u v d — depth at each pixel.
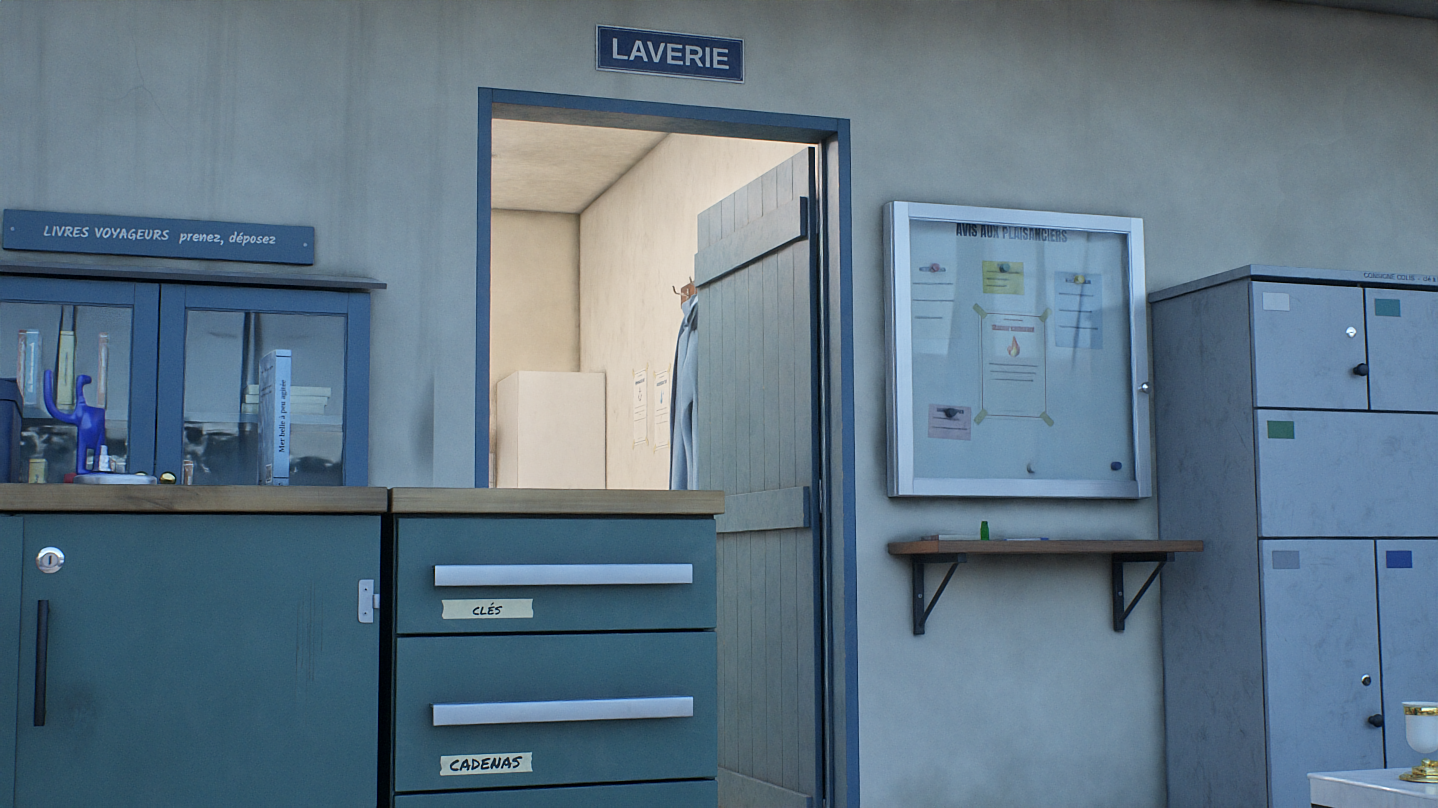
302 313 3.633
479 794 1.926
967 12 4.528
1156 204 4.662
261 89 3.904
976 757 4.324
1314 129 4.860
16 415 2.002
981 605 4.371
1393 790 2.594
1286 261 4.784
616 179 6.937
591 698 1.973
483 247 4.037
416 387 3.953
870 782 4.224
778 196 4.703
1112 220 4.529
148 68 3.827
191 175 3.835
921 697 4.291
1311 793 2.780
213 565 1.857
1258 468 4.147
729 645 4.974
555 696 1.965
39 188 3.727
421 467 3.939
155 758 1.818
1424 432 4.314
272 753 1.858
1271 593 4.118
